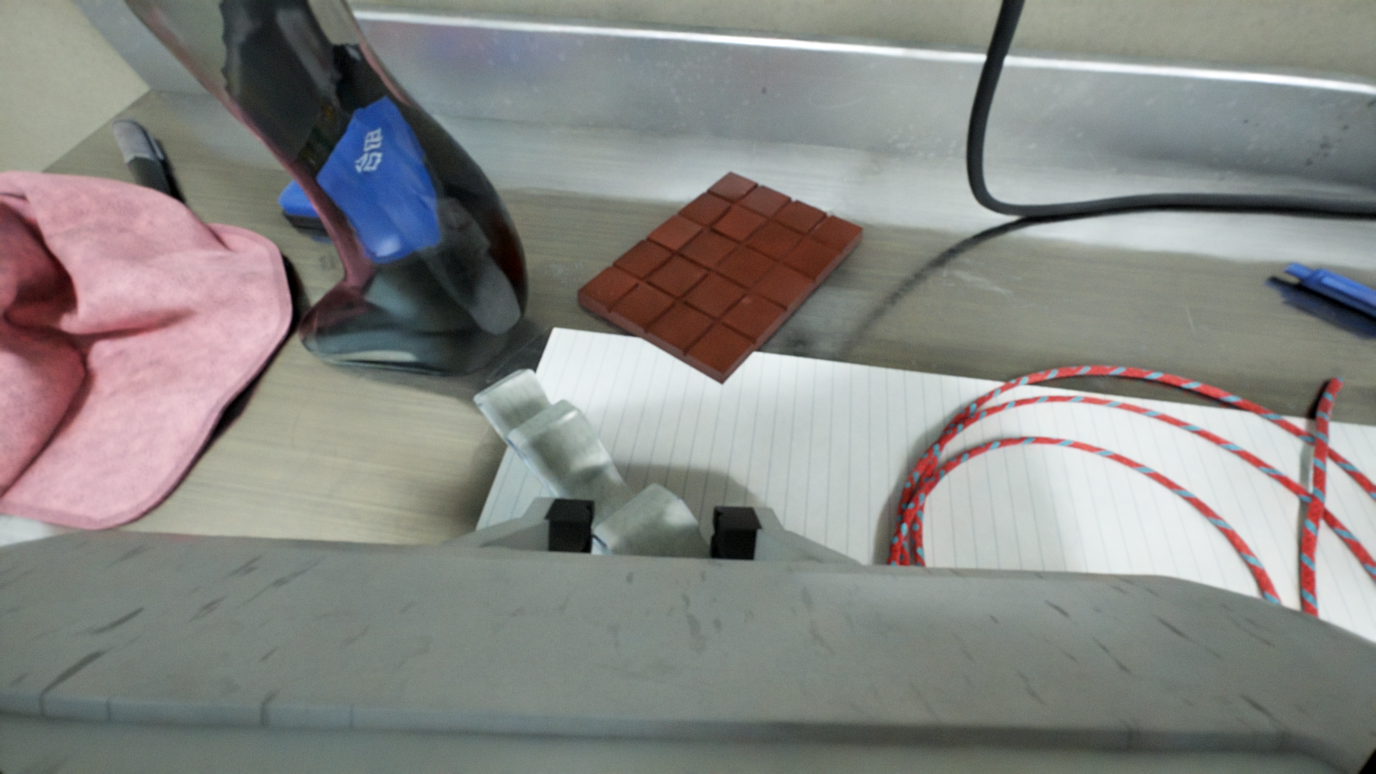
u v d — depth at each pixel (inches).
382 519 7.73
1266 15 9.68
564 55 11.55
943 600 3.14
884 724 2.17
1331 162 11.01
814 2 10.63
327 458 8.26
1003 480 7.99
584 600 2.92
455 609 2.75
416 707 2.09
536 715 2.11
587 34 11.08
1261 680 2.57
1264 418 8.52
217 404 8.56
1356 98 9.87
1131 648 2.77
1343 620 6.89
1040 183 11.78
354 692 2.15
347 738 2.03
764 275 9.93
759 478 8.04
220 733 2.02
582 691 2.24
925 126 11.69
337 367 9.19
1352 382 8.90
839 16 10.78
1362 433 8.36
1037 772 2.08
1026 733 2.20
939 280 10.21
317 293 10.12
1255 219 11.09
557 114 12.88
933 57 10.44
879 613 2.96
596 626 2.70
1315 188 11.55
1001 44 6.91
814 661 2.53
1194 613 3.15
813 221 10.62
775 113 11.99
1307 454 8.18
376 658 2.35
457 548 3.46
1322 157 10.95
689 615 2.84
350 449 8.34
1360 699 2.40
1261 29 9.88
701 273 9.86
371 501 7.88
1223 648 2.82
